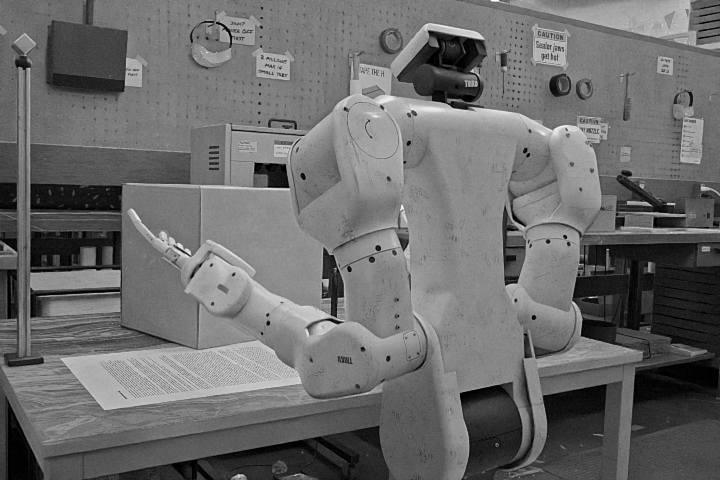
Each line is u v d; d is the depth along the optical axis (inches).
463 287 41.10
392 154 36.27
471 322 41.39
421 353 37.05
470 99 44.82
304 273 66.15
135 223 49.92
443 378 39.27
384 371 35.08
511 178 48.28
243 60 113.50
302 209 37.50
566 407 140.96
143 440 40.08
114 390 46.78
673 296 165.82
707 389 157.95
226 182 92.13
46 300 78.92
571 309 45.65
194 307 58.42
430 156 40.25
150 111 106.41
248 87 114.36
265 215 62.28
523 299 44.22
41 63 97.94
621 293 167.53
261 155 94.41
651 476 107.44
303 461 108.84
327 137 35.74
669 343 148.08
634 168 167.55
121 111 104.17
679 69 173.31
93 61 99.34
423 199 41.93
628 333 150.80
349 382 35.34
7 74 95.84
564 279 45.08
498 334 42.78
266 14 114.90
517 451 43.10
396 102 39.21
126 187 65.10
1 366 51.75
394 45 128.56
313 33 119.69
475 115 42.82
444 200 40.79
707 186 183.75
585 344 66.33
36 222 102.98
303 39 118.80
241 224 60.45
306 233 37.34
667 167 174.21
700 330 160.32
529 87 147.24
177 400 45.22
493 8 140.15
